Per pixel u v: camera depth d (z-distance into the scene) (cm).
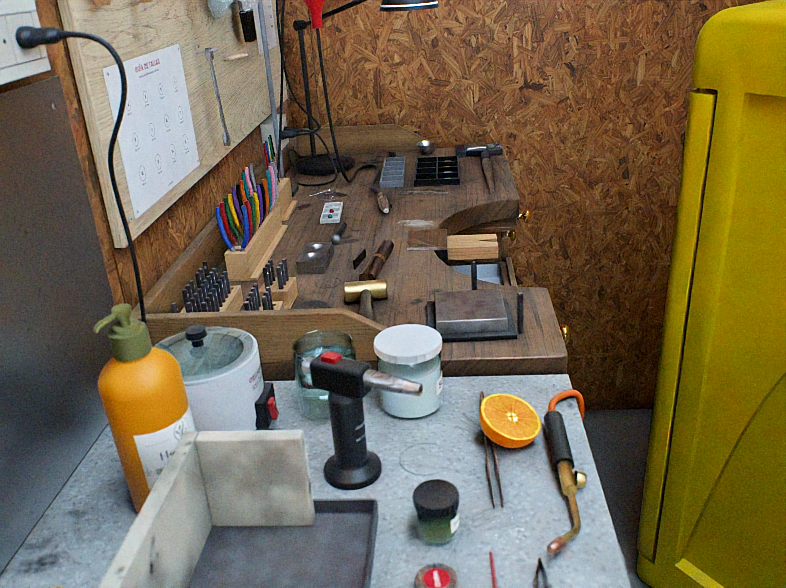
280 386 99.5
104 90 93.0
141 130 103.3
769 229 128.0
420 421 89.9
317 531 73.2
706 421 150.6
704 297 140.4
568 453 78.9
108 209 95.5
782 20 114.6
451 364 99.6
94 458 87.3
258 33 169.4
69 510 79.0
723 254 135.5
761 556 152.5
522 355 98.9
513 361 98.8
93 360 90.5
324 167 188.9
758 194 127.6
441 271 126.9
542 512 74.0
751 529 152.4
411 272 127.4
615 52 198.4
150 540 59.8
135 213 100.6
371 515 74.8
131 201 99.7
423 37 200.0
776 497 145.5
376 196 169.5
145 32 106.2
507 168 184.0
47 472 79.5
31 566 71.7
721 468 151.4
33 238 78.3
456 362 99.4
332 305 117.2
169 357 73.4
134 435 71.6
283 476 71.4
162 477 65.5
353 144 207.9
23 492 75.0
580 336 234.6
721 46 123.1
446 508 68.8
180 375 73.7
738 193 130.4
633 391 241.8
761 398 139.3
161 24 112.3
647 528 170.6
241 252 127.1
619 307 229.6
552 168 212.7
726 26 121.4
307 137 207.9
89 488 82.2
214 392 82.4
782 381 136.9
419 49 201.4
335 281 126.0
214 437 70.6
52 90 83.0
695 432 152.1
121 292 100.1
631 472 215.7
